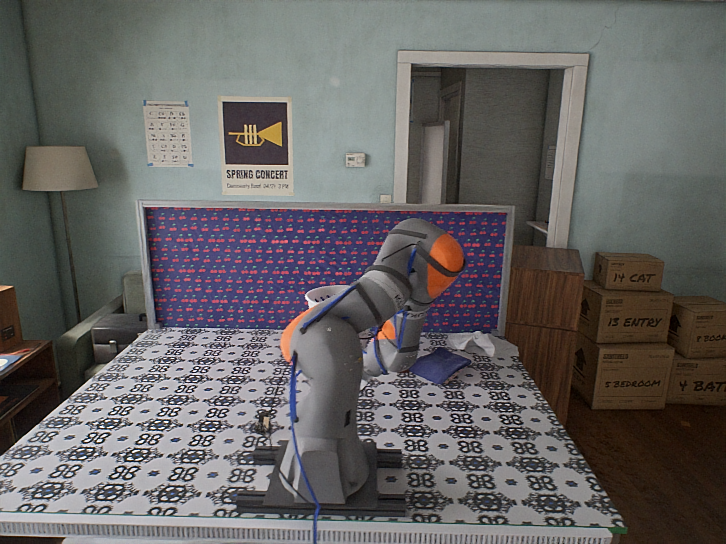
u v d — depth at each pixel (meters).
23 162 3.121
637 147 3.379
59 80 3.201
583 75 3.242
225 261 2.494
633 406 3.263
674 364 3.277
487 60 3.206
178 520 1.308
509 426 1.746
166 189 3.383
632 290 3.260
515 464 1.544
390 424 1.748
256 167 3.359
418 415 1.807
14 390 2.494
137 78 3.208
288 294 2.529
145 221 2.442
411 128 5.952
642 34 3.205
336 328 1.273
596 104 3.305
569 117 3.305
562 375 2.851
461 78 4.751
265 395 1.930
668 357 3.182
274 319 2.564
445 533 1.281
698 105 3.320
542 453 1.600
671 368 3.286
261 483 1.446
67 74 3.193
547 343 2.836
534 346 2.864
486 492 1.421
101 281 3.530
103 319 2.882
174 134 3.296
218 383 2.017
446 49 3.203
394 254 1.428
